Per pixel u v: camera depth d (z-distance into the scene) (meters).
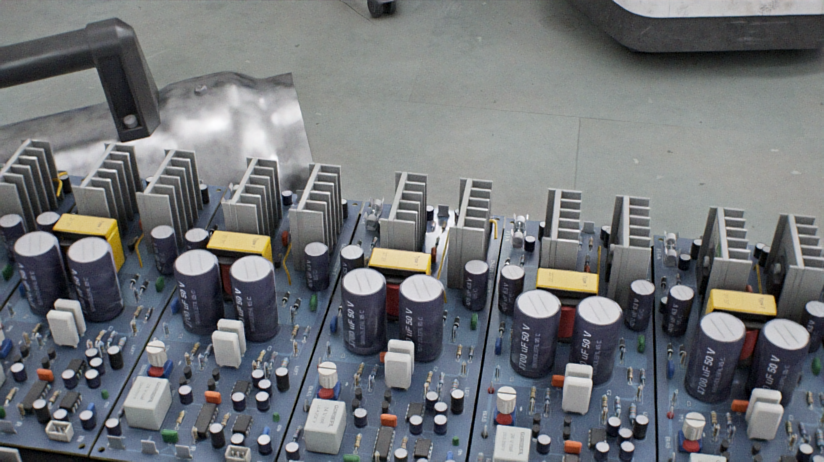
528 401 0.498
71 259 0.517
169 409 0.493
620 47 1.866
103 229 0.547
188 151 0.590
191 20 1.944
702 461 0.450
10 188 0.565
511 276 0.531
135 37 0.961
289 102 1.012
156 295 0.557
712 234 0.556
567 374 0.487
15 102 1.712
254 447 0.475
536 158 1.588
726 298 0.506
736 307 0.501
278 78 1.050
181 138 0.978
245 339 0.530
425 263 0.526
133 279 0.562
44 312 0.541
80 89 1.745
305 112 1.690
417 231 0.563
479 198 0.555
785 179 1.546
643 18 1.714
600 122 1.669
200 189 0.607
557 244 0.529
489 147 1.611
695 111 1.696
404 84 1.761
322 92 1.740
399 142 1.622
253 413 0.491
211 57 1.833
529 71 1.798
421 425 0.478
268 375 0.511
